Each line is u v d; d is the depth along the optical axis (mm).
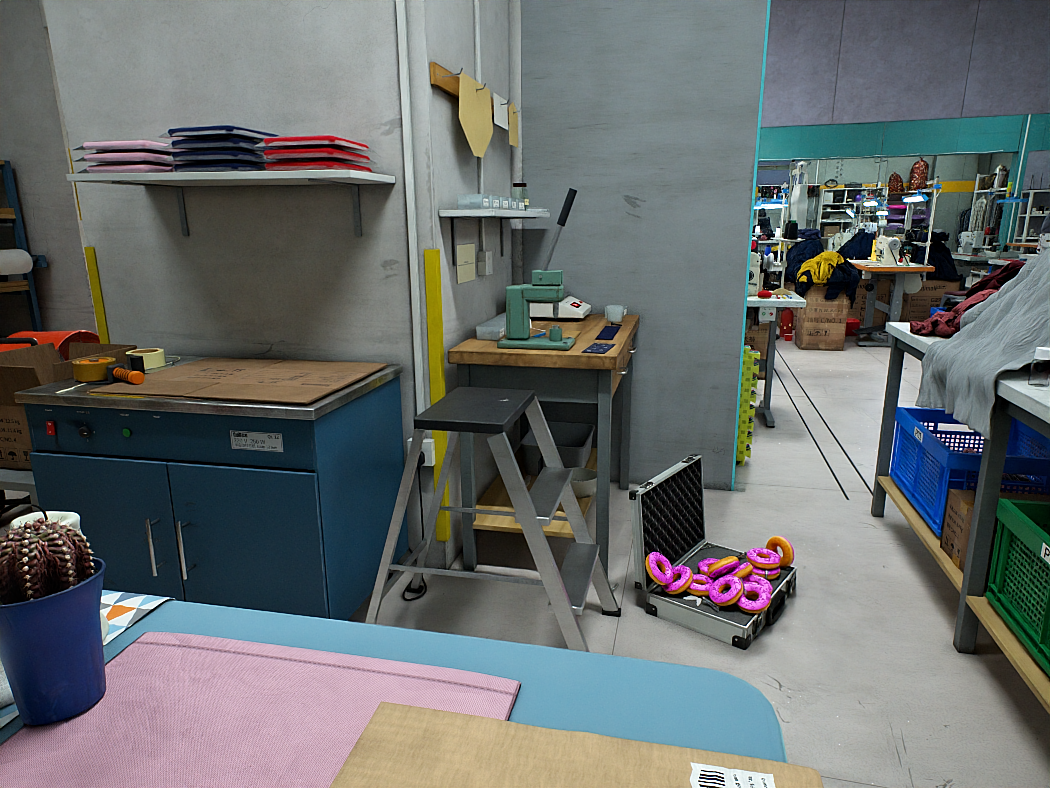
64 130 3516
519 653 570
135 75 2269
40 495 2008
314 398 1807
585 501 2609
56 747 473
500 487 2753
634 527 2160
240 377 2053
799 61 7458
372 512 2133
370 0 2047
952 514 2150
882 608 2222
